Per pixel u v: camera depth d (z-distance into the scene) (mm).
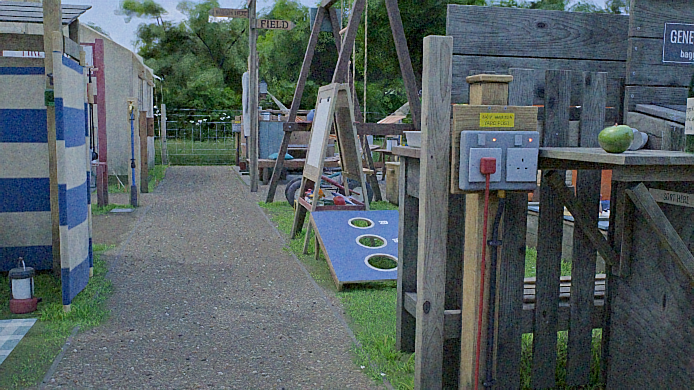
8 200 3289
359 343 2438
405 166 2267
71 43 3567
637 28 1778
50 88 3178
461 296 1835
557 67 1899
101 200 5987
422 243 1791
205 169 11404
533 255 4070
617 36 1932
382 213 4007
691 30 1817
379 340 2439
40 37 3360
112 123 8078
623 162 1315
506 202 1821
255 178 7758
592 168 1729
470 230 1707
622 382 1837
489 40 1840
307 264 3801
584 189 1873
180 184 8592
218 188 8122
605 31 1921
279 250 4209
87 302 2944
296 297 3075
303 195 4714
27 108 3260
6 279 3306
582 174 1866
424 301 1803
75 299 2958
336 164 8885
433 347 1826
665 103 1826
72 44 3595
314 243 4264
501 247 1842
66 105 2741
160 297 3044
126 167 8178
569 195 1726
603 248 1769
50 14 3139
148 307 2878
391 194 6711
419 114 4845
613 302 1872
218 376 2105
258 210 6128
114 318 2710
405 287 2321
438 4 29830
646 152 1496
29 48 3354
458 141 1611
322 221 3826
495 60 1852
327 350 2360
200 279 3403
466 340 1742
